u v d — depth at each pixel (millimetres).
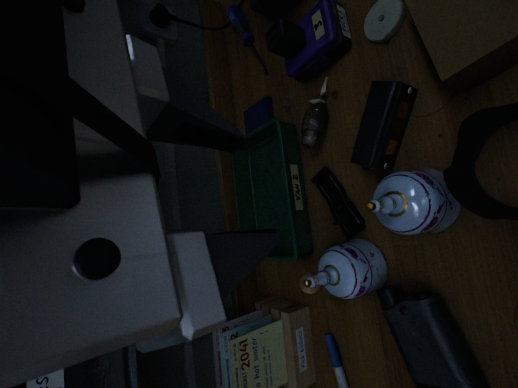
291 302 517
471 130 258
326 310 457
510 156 267
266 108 551
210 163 627
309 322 485
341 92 421
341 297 356
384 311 337
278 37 390
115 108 56
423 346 300
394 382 367
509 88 266
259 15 580
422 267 334
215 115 110
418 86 332
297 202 467
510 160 267
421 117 330
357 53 397
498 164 274
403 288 354
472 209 239
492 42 229
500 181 273
